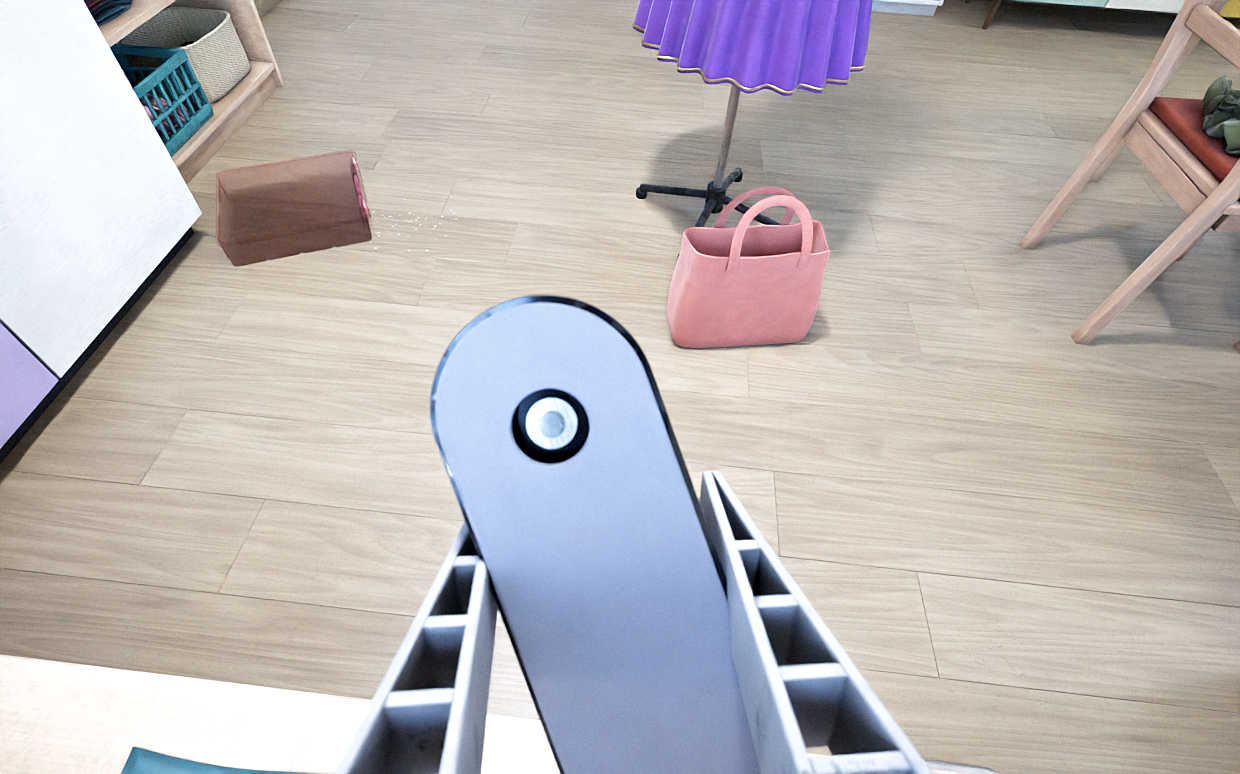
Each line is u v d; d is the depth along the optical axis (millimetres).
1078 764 1009
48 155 1257
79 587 1132
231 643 1081
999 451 1390
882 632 1131
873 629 1134
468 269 1710
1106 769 1006
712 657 117
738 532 126
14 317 1222
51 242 1282
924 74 2554
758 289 1411
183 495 1254
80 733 341
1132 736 1038
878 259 1797
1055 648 1124
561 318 109
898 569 1209
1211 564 1237
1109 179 2106
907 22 2885
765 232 1458
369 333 1548
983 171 2110
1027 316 1669
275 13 2709
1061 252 1847
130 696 354
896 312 1661
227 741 341
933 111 2361
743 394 1467
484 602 109
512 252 1761
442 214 1860
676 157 2099
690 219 1886
